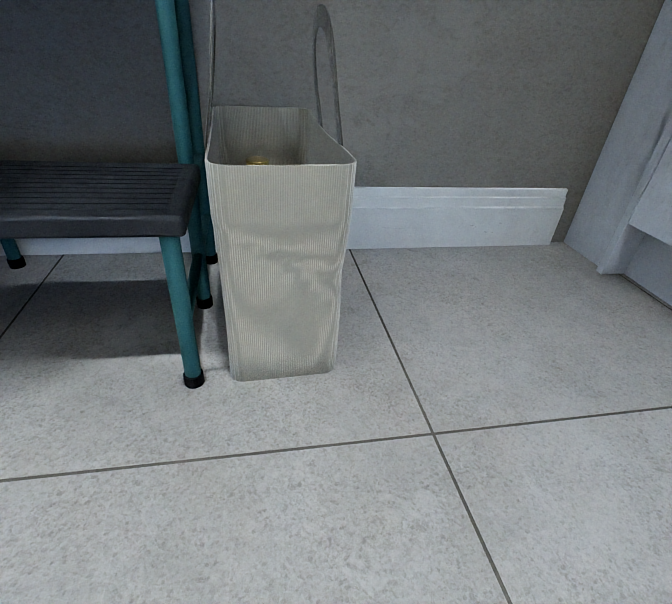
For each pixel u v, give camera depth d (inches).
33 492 16.69
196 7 26.00
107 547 15.18
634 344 27.90
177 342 24.94
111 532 15.62
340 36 28.24
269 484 17.69
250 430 19.95
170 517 16.24
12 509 16.08
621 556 16.14
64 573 14.38
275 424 20.35
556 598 14.76
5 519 15.75
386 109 31.46
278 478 17.95
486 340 27.19
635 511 17.76
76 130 28.63
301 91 29.73
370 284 32.16
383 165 33.90
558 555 16.02
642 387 24.38
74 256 32.61
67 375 22.10
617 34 31.37
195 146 28.01
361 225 35.85
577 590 15.02
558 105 33.66
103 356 23.50
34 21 25.02
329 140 21.88
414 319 28.63
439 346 26.33
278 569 14.95
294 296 20.03
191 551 15.26
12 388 21.10
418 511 17.13
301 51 28.34
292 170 16.45
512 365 25.26
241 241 17.79
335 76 18.19
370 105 31.09
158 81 27.86
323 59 28.84
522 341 27.35
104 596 13.90
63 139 28.80
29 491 16.72
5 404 20.24
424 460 19.20
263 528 16.13
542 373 24.83
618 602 14.78
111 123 28.77
